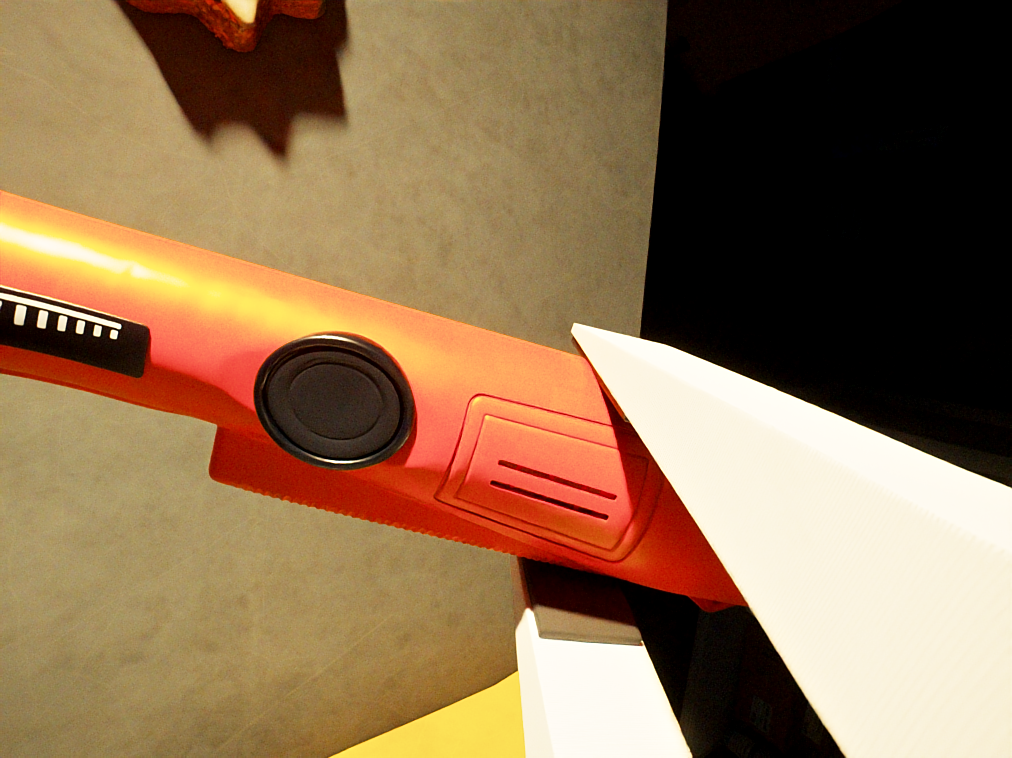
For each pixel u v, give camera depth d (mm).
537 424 84
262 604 177
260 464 88
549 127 211
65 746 153
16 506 137
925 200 1577
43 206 77
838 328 1810
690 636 1726
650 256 1363
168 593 160
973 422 1499
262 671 180
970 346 1498
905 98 1504
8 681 144
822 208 1394
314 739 194
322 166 167
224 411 80
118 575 151
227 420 82
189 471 159
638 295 252
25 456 136
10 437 134
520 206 209
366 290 181
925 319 1592
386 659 206
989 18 1490
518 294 215
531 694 86
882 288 1694
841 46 1361
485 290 206
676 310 1448
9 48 127
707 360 1553
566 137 216
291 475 90
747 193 1543
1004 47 1464
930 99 1560
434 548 211
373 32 169
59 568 144
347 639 196
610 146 229
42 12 128
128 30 135
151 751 164
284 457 89
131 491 151
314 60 161
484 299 207
